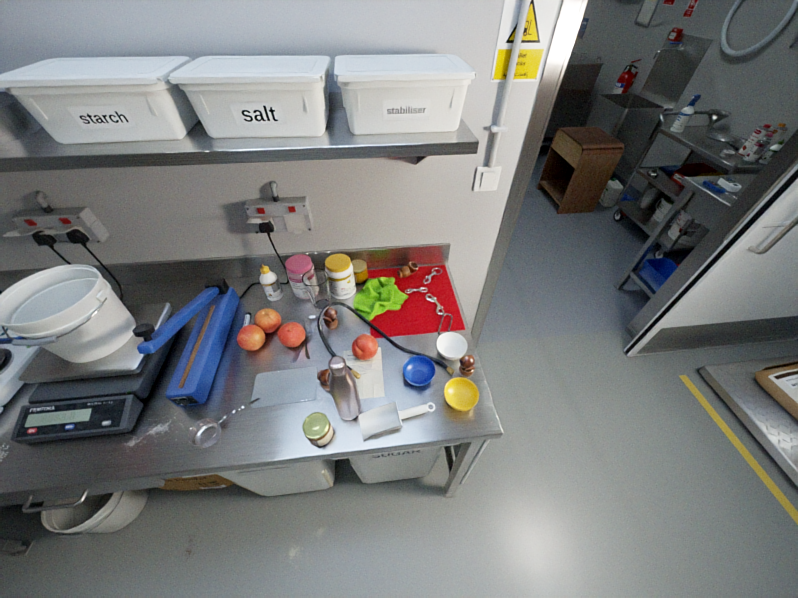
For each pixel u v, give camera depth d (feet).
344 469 5.242
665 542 4.621
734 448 5.541
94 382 2.891
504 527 4.724
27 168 2.178
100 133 2.238
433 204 3.778
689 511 4.889
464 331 3.599
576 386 6.329
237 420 2.871
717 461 5.392
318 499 4.944
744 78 7.900
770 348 7.020
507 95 2.942
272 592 4.207
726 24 8.062
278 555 4.471
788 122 7.150
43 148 2.225
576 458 5.400
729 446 5.564
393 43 2.621
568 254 9.245
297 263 3.631
